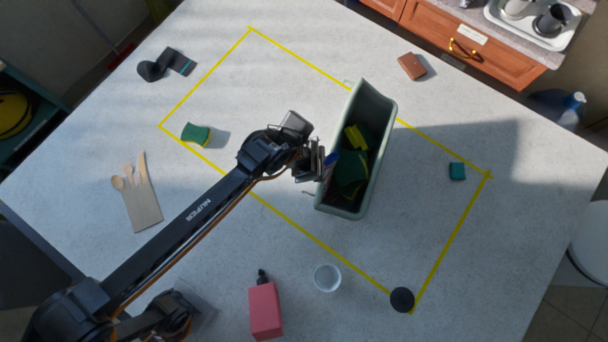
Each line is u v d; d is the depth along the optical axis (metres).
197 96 1.178
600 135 1.595
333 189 1.061
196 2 1.299
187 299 0.974
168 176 1.094
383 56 1.209
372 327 0.949
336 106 1.155
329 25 1.254
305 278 0.992
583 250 1.132
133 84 1.198
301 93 1.172
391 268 0.995
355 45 1.225
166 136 1.136
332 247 1.016
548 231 1.016
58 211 1.068
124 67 1.220
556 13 1.073
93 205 1.071
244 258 1.013
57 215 1.064
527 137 1.106
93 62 1.961
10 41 1.543
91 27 1.824
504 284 0.975
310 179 0.757
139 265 0.492
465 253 1.003
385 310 0.962
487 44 1.175
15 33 1.541
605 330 1.596
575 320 1.612
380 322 0.953
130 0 1.920
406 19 1.307
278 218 1.046
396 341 0.938
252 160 0.597
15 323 1.664
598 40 1.398
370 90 0.942
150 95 1.183
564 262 1.196
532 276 0.980
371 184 0.880
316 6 1.280
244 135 1.131
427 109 1.144
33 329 0.446
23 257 1.400
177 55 1.224
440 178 1.072
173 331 0.807
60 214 1.065
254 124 1.142
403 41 1.226
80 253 1.028
